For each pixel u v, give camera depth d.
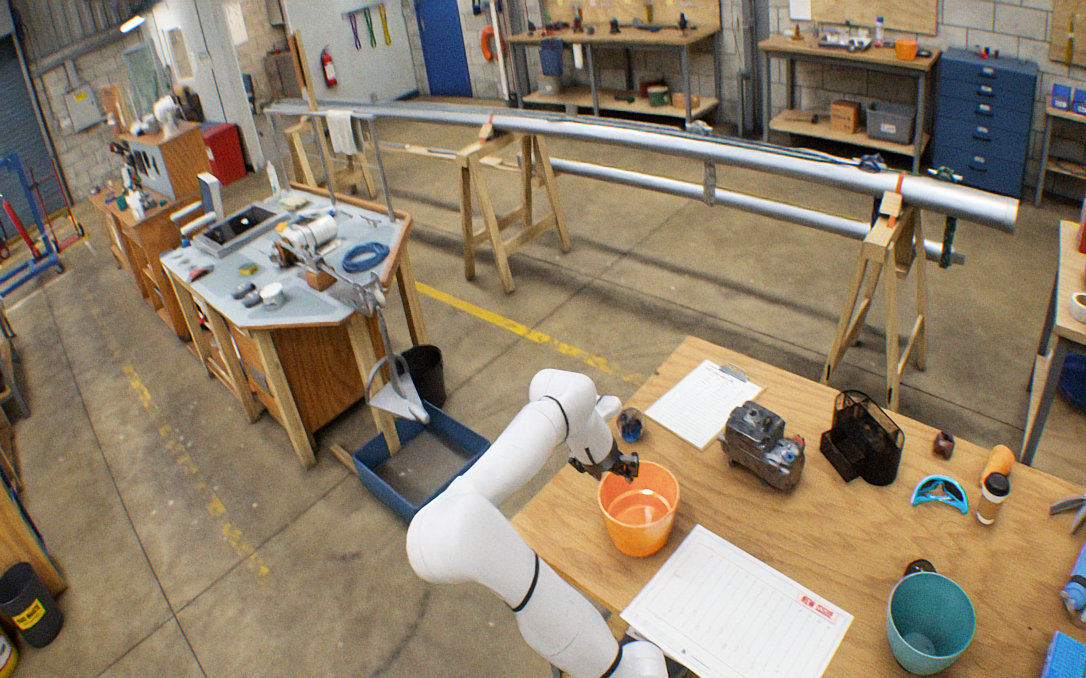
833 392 1.682
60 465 3.568
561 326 3.762
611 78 7.007
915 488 1.353
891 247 2.183
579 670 0.810
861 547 1.273
